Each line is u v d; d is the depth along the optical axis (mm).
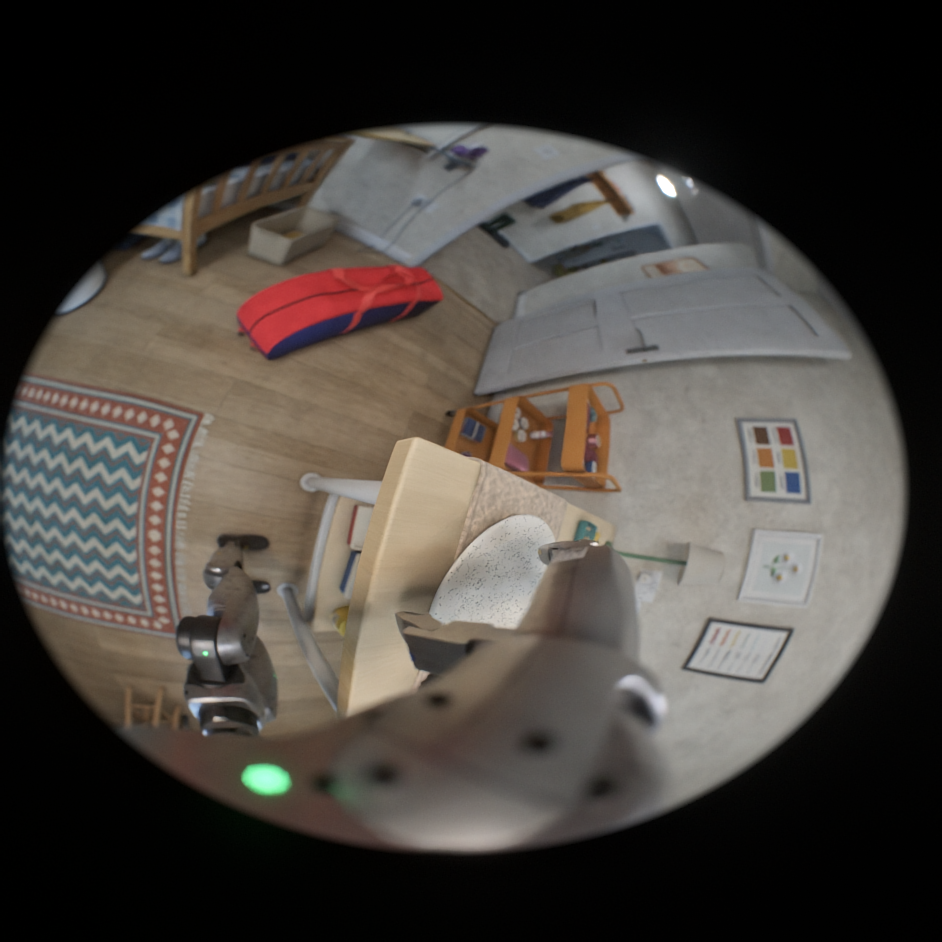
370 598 184
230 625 217
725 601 434
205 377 532
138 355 299
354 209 434
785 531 335
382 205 430
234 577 379
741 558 447
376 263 840
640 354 719
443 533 233
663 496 730
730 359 530
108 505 316
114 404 287
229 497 668
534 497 333
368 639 180
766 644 232
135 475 398
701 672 351
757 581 369
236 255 356
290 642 785
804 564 244
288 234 416
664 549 672
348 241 671
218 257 303
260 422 719
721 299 384
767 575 347
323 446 903
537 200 800
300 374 786
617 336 807
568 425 722
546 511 366
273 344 572
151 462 442
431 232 668
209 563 394
